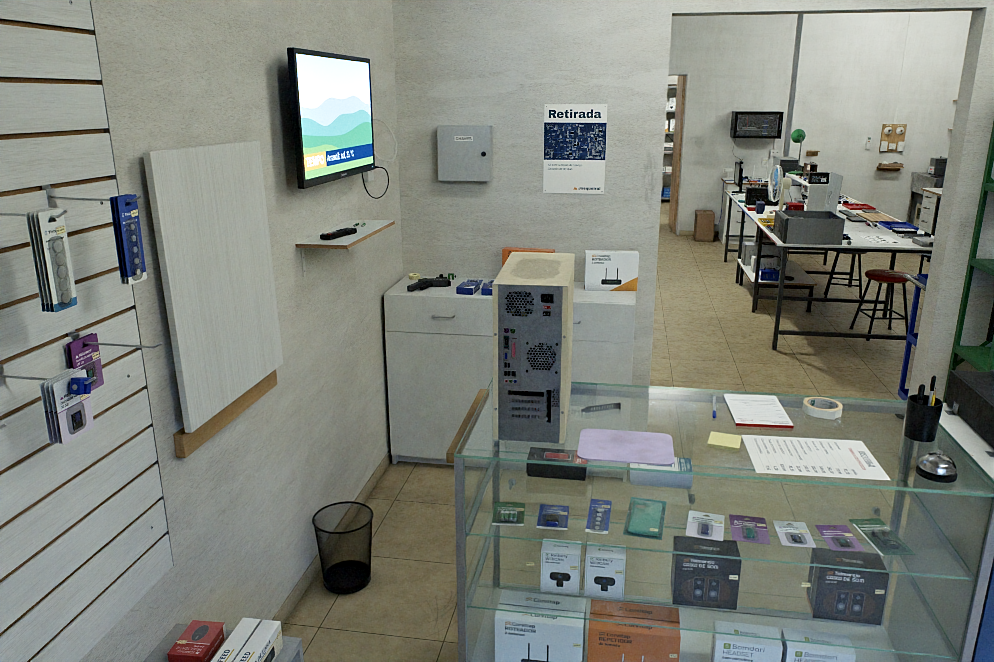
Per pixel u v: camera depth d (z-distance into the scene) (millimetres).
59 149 1522
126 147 1752
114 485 1738
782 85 9575
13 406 1437
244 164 2204
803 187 7018
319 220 2869
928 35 9154
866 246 5271
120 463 1755
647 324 3843
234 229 2159
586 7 3463
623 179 3656
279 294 2565
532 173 3719
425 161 3789
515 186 3751
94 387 1631
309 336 2828
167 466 1971
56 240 1299
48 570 1546
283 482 2665
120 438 1751
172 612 2024
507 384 1876
